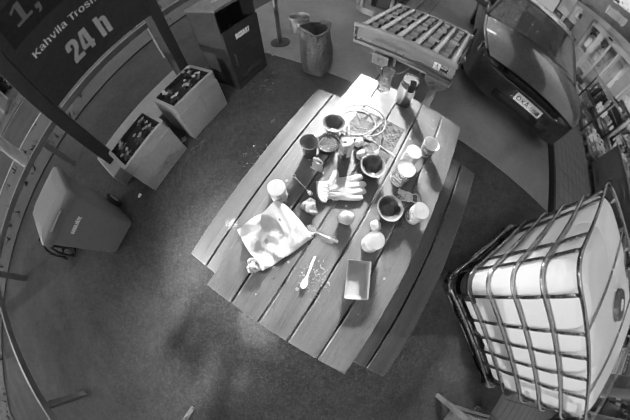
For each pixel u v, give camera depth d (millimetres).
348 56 2291
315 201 985
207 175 1864
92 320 1474
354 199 1003
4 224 1048
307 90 2119
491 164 1883
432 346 1449
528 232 1134
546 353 620
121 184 1872
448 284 1491
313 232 978
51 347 1303
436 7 2974
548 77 1283
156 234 1722
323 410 1332
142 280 1609
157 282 1607
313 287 917
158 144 1596
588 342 354
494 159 1900
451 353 1420
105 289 1572
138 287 1590
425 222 986
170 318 1527
